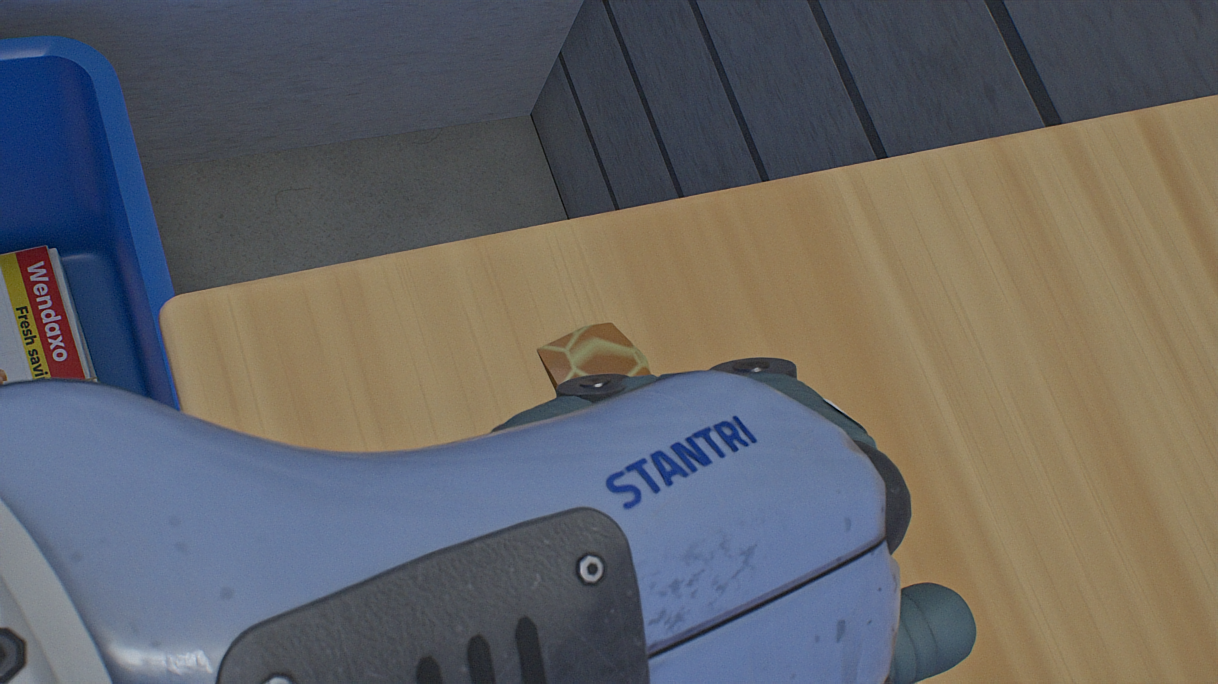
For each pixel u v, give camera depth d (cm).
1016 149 30.6
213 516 8.5
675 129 90.0
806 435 12.1
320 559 8.7
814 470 11.6
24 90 74.8
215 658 7.9
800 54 71.7
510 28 100.8
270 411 20.7
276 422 20.7
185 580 8.1
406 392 21.8
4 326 88.0
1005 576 25.4
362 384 21.5
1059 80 52.8
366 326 22.0
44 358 88.2
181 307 20.8
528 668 9.2
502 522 9.6
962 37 58.0
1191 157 33.3
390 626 8.6
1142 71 48.5
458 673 8.9
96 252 97.6
